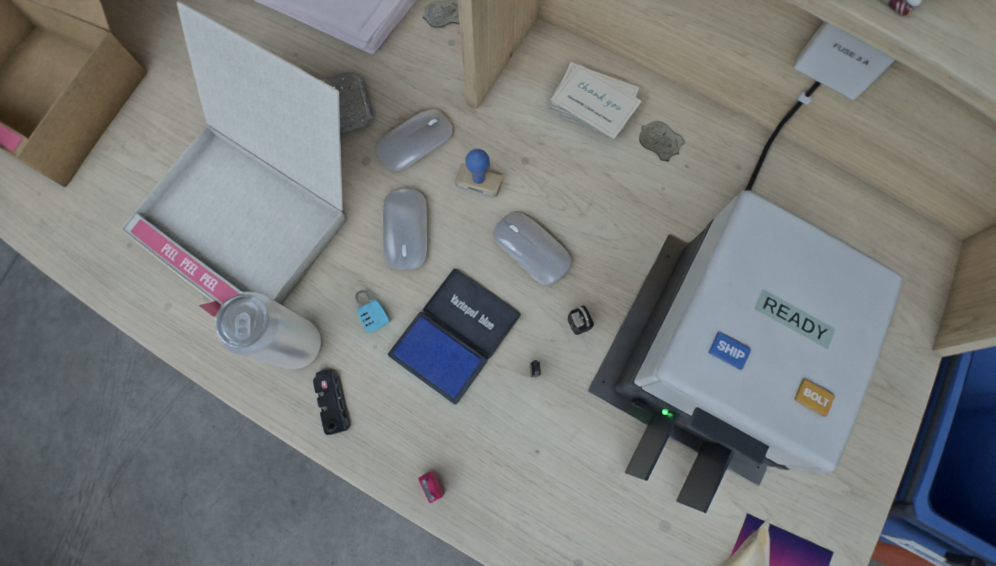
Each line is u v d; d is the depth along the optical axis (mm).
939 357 666
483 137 742
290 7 765
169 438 1505
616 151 737
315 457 636
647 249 702
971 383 955
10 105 760
